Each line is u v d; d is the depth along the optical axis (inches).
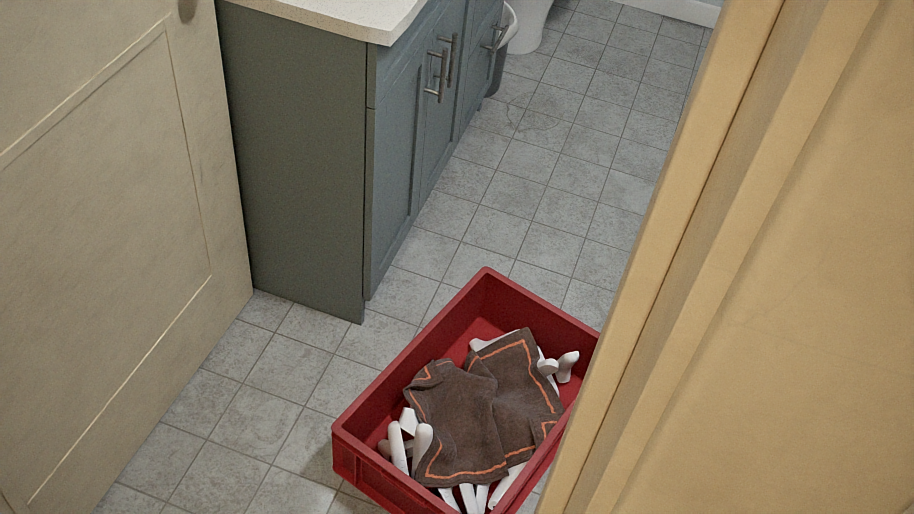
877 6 4.91
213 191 66.26
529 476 65.11
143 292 61.48
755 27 7.56
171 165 59.20
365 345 78.56
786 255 5.97
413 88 69.38
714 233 6.92
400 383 72.14
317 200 69.45
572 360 72.72
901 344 6.18
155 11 51.55
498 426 69.84
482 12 84.80
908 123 4.98
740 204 6.44
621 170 98.01
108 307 57.80
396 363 69.60
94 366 58.67
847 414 6.89
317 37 57.58
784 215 5.81
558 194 94.37
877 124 5.05
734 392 7.18
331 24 56.00
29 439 54.36
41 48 43.63
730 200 6.61
